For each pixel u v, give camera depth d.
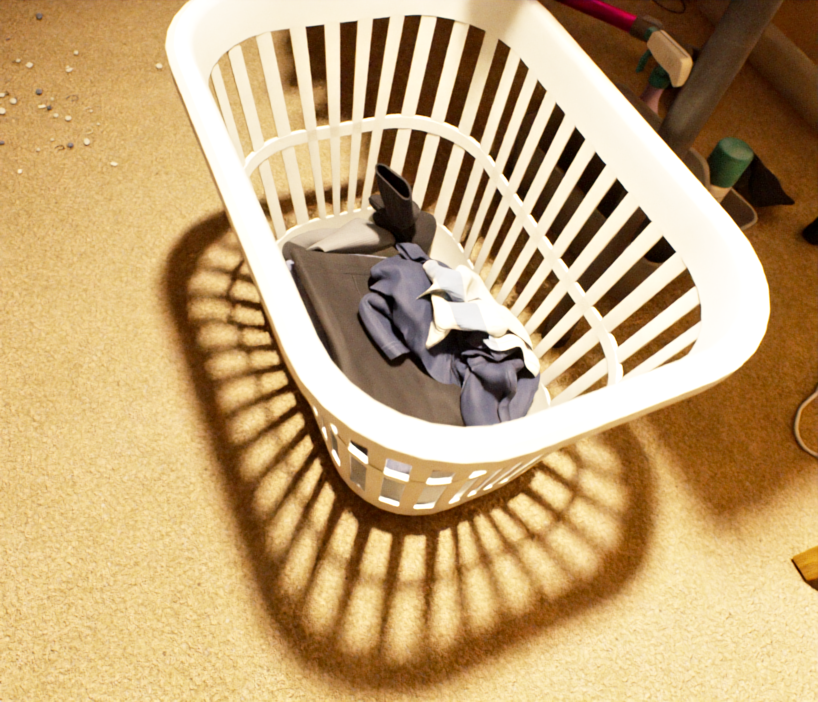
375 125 0.882
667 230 0.634
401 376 0.773
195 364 0.882
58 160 1.043
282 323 0.464
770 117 1.393
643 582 0.809
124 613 0.708
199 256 0.981
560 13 1.498
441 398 0.769
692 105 0.622
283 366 0.900
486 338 0.783
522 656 0.743
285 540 0.774
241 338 0.915
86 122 1.097
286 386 0.884
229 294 0.951
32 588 0.709
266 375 0.889
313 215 1.057
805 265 1.160
